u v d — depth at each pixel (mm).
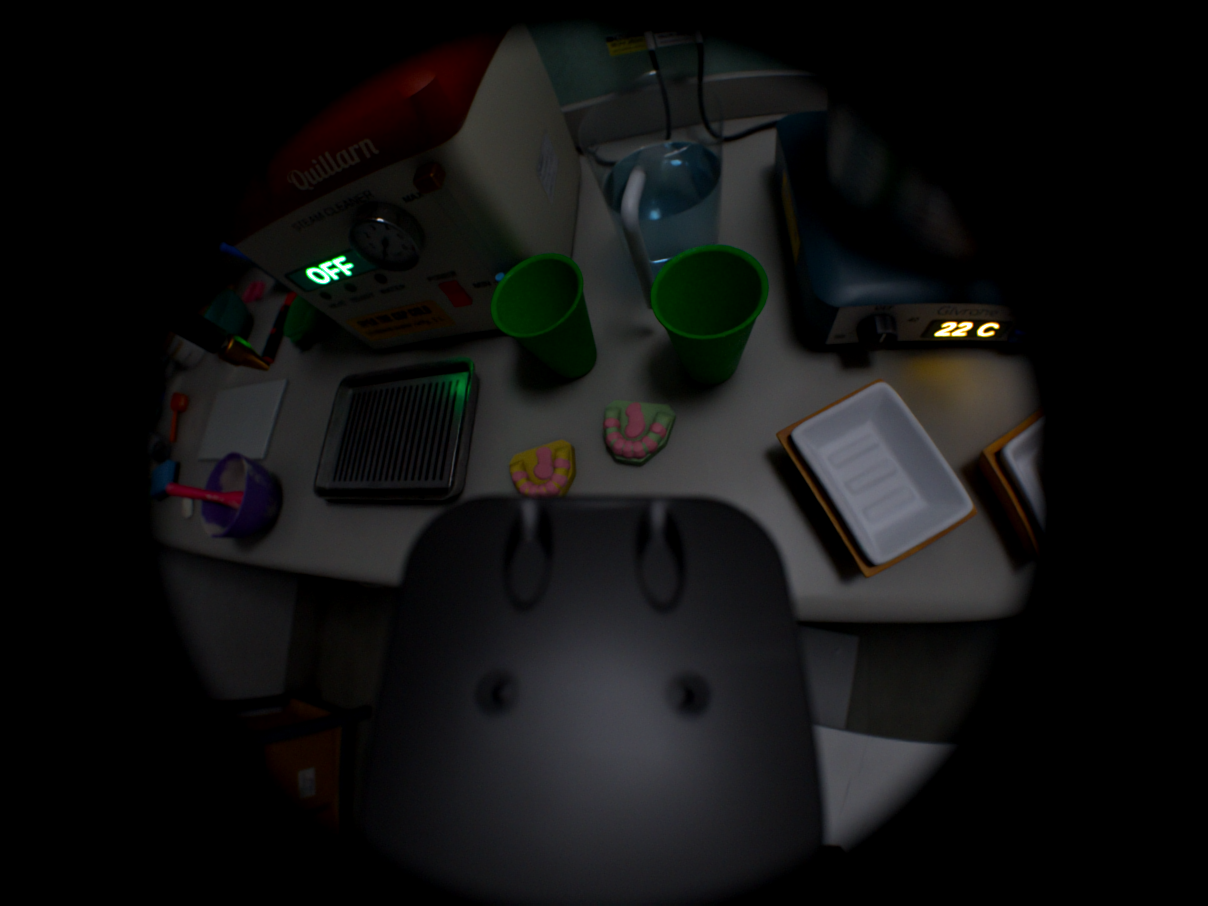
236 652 1169
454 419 422
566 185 431
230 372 645
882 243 282
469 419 425
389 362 509
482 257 341
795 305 368
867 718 932
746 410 355
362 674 1395
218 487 479
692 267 306
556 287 365
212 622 1100
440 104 216
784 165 346
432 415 432
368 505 454
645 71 423
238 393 601
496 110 279
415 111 213
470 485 419
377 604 1456
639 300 421
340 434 470
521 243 333
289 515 492
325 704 1408
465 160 255
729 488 341
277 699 1253
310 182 257
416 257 316
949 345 316
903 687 925
